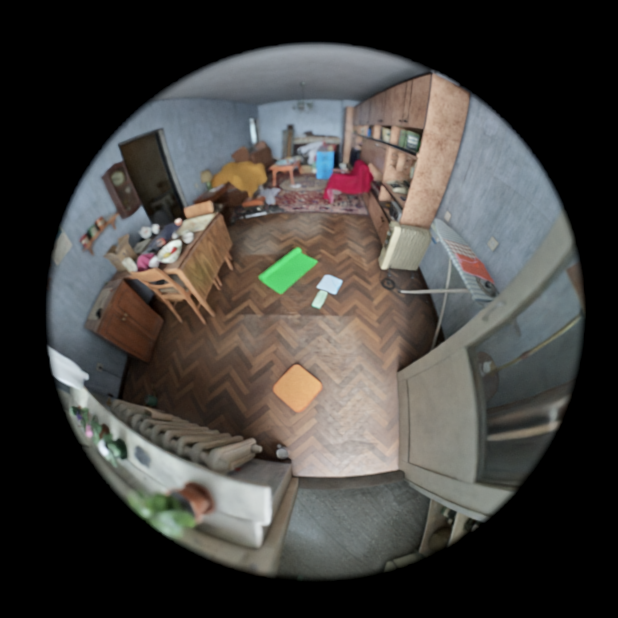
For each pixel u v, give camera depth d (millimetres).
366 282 1890
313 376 1368
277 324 1617
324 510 766
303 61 626
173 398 1186
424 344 1495
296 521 700
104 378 877
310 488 878
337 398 1272
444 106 477
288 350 1485
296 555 460
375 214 2367
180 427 694
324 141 3976
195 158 1879
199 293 1271
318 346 1506
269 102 2881
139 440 326
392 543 480
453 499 351
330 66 766
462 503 284
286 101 3013
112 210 825
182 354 1425
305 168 4146
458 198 1054
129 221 1128
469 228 1016
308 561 413
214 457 489
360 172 2308
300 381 1327
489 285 741
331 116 3550
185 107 967
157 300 1785
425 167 1054
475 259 897
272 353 1469
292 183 3561
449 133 686
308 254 2130
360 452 1036
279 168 3197
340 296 1786
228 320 1636
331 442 1088
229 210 2972
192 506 196
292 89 1839
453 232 1085
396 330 1580
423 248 1585
